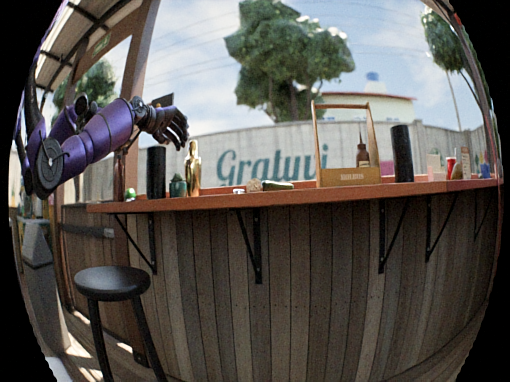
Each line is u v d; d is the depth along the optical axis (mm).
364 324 949
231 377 1077
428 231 877
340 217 994
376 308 937
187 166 1024
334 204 1002
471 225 778
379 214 951
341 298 979
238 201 675
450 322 779
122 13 1807
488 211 696
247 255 1087
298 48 6840
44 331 591
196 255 1129
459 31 688
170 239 1161
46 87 2016
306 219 1025
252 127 6409
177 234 1153
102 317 1400
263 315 1051
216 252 1107
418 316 869
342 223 991
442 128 5086
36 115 243
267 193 659
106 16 1507
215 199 689
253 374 1051
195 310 1124
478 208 754
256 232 1062
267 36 7113
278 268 1045
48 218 1472
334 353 971
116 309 1352
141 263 1205
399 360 875
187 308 1134
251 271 1068
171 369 1159
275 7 6951
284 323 1030
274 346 1036
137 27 1290
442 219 858
